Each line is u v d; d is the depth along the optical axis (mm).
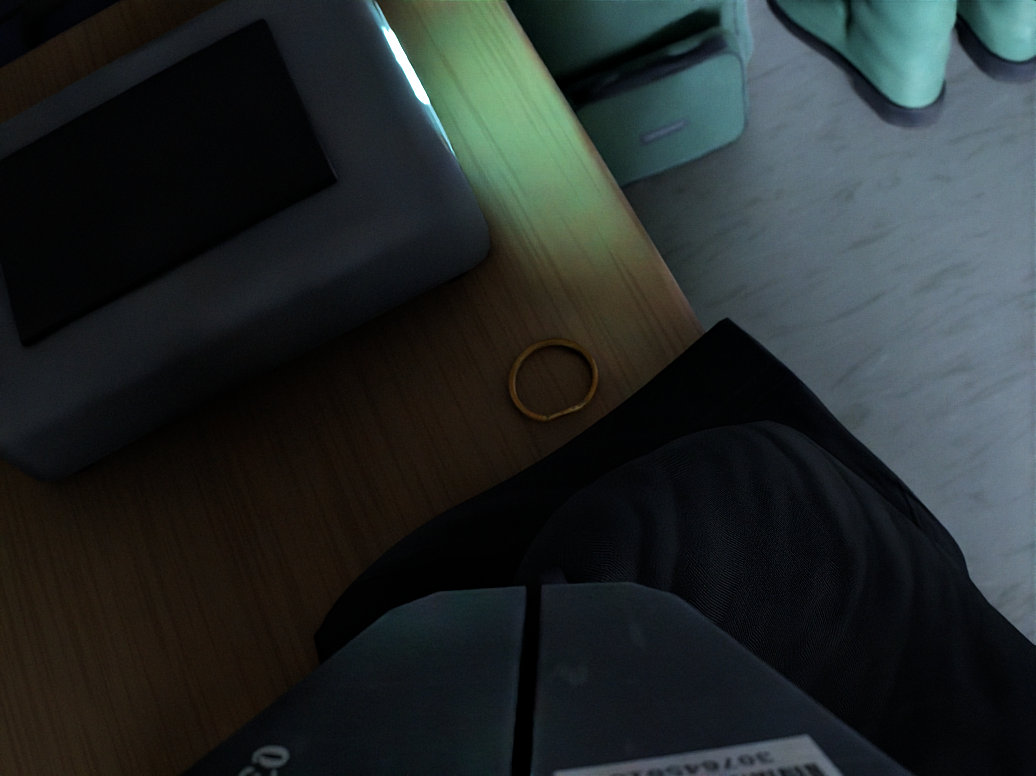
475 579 284
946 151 1322
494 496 301
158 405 321
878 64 1286
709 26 1261
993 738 245
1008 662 258
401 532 314
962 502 1176
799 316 1286
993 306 1244
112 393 309
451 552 289
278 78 323
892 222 1304
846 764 100
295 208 310
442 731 111
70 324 311
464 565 286
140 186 319
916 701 237
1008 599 1132
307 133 314
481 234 321
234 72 327
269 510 324
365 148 312
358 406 330
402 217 304
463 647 129
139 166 322
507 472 314
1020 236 1267
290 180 309
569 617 135
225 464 332
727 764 101
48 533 335
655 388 306
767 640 194
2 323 316
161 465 336
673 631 130
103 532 332
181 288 308
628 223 334
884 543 235
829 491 226
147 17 403
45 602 328
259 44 329
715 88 1236
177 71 332
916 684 238
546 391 321
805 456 231
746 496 200
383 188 306
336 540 317
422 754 107
